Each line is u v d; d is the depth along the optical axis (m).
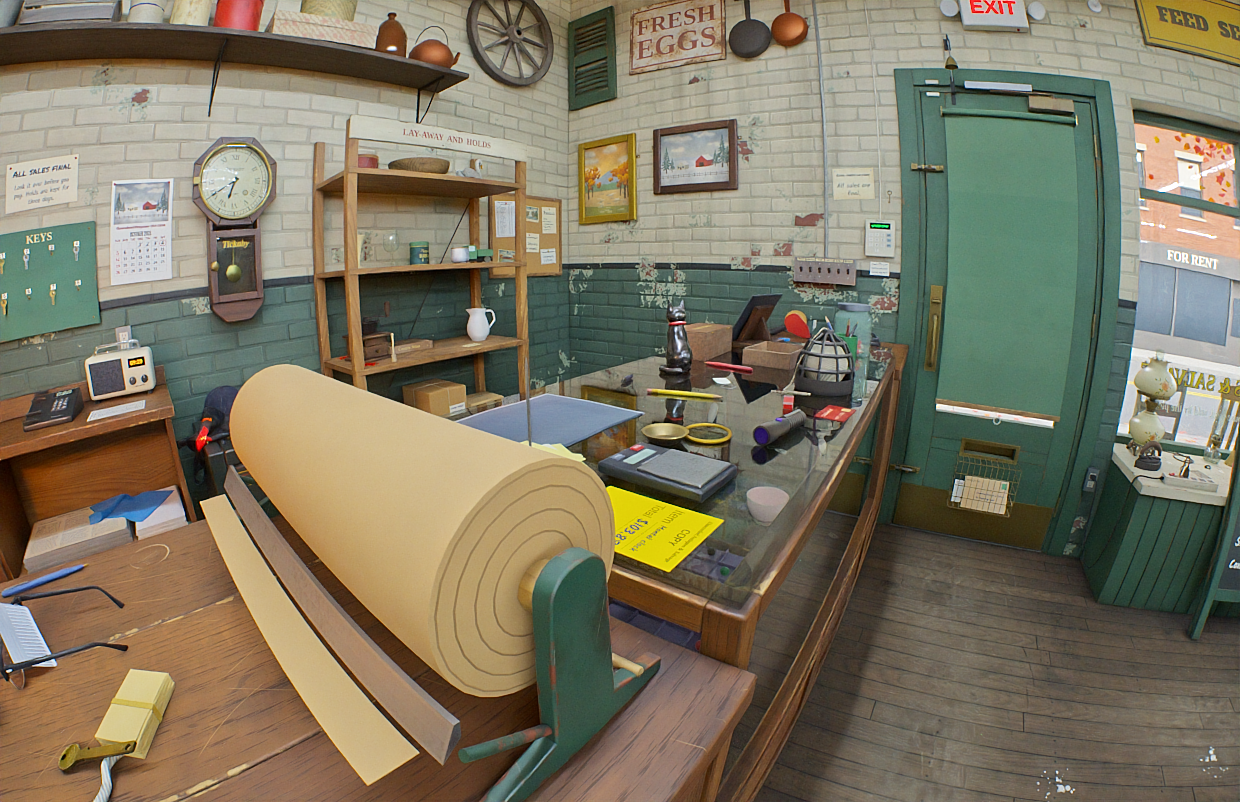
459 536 0.209
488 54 2.274
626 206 2.733
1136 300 1.283
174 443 1.069
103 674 0.206
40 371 0.870
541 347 2.987
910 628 1.416
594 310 3.024
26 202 0.728
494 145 1.975
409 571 0.209
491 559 0.227
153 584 0.340
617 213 2.762
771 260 2.319
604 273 2.930
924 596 1.577
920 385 1.985
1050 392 1.595
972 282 1.750
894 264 1.965
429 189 1.999
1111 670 0.897
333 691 0.224
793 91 2.051
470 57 2.189
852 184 1.998
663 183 2.566
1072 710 0.830
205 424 1.199
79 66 0.749
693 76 2.334
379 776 0.173
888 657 1.300
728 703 0.297
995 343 1.729
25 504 0.799
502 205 2.550
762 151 2.221
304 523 0.292
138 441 1.208
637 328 2.861
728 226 2.417
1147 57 0.953
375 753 0.187
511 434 0.710
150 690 0.205
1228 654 0.625
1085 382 1.494
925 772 0.835
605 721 0.280
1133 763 0.540
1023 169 1.500
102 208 0.994
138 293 1.174
